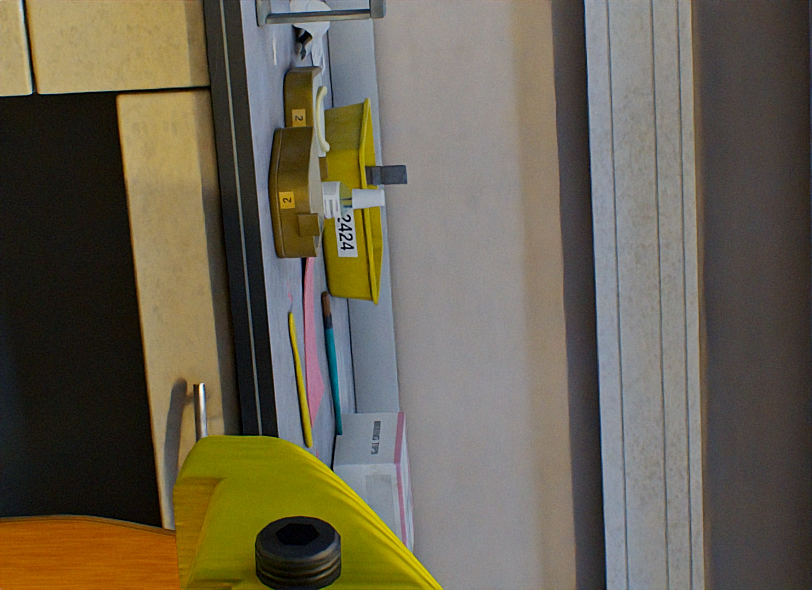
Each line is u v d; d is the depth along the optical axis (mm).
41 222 2489
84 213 2482
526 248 2530
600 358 2502
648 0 2369
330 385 2332
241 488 109
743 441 2587
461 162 2503
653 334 2489
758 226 2503
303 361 2107
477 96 2477
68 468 2583
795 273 2518
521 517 2637
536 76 2465
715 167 2485
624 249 2459
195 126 1844
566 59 2457
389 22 2457
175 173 1859
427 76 2474
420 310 2562
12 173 2473
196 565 102
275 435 1907
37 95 2442
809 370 2554
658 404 2515
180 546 112
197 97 1836
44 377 2549
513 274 2541
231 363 1910
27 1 1821
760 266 2518
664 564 2578
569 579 2659
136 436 2565
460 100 2480
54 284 2511
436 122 2490
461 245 2534
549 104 2475
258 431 1906
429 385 2591
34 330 2531
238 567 101
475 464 2619
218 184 1861
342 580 100
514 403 2591
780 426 2578
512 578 2663
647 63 2391
